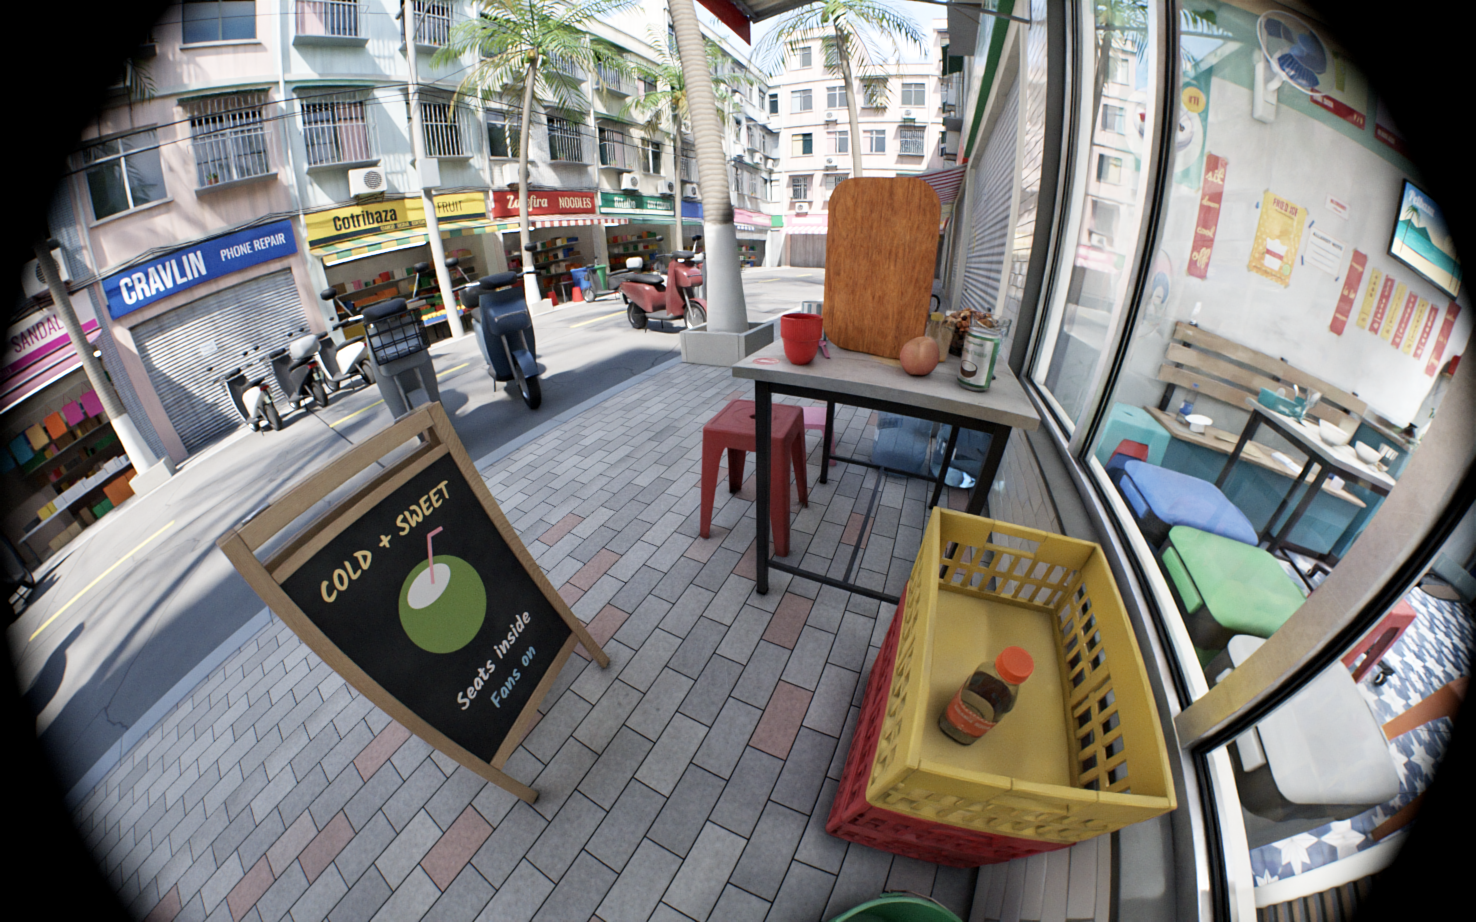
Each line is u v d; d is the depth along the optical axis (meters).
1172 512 0.625
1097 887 0.228
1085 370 1.592
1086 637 0.463
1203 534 0.541
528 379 2.425
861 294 0.779
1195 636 0.444
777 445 1.132
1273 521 0.941
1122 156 0.962
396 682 0.458
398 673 0.466
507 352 2.447
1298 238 0.594
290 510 0.340
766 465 0.915
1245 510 1.103
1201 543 0.518
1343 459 0.439
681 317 4.474
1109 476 1.307
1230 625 0.377
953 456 1.572
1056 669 0.509
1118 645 0.373
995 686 0.433
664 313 4.477
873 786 0.381
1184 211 0.924
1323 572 0.740
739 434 1.161
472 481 0.656
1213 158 0.702
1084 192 1.023
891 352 0.804
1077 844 0.307
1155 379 1.395
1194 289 1.073
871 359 0.805
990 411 0.584
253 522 0.288
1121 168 0.997
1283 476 0.914
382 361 1.590
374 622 0.446
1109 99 0.840
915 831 0.421
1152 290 1.041
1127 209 1.085
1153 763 0.231
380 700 0.420
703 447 1.233
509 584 0.724
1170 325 1.228
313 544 0.368
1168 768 0.212
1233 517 0.567
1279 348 0.892
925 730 0.466
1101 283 1.338
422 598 0.535
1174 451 1.239
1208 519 0.583
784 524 1.265
